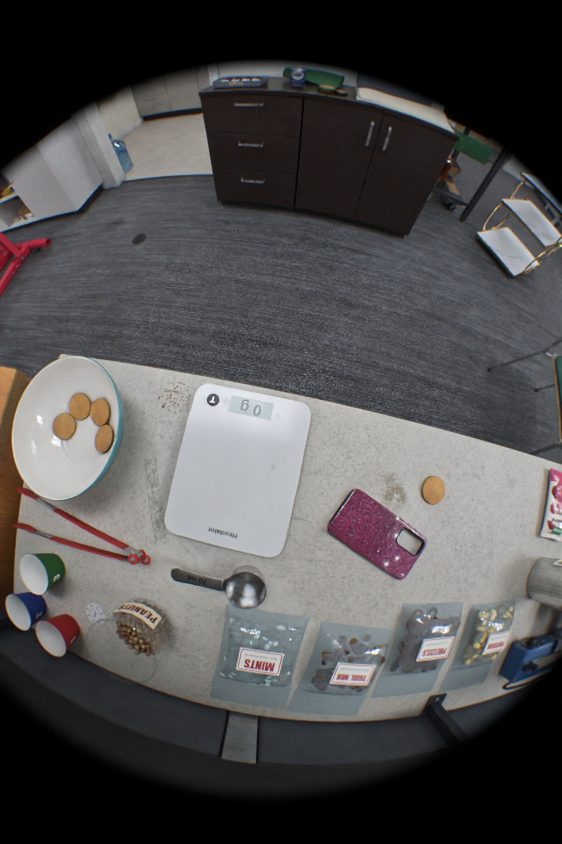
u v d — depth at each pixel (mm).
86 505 368
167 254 1348
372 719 295
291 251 1337
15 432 317
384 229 1353
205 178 1501
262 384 1195
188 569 352
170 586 347
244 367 1211
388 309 1267
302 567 352
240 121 794
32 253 1371
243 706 307
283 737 263
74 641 324
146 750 184
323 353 1221
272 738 259
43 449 353
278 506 350
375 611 337
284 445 364
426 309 1271
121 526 363
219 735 250
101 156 1207
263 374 1204
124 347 1240
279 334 1239
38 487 309
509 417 1161
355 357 1217
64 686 240
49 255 1406
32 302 1327
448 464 374
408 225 1206
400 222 1206
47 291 1337
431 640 290
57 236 1445
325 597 343
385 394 1184
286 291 1285
